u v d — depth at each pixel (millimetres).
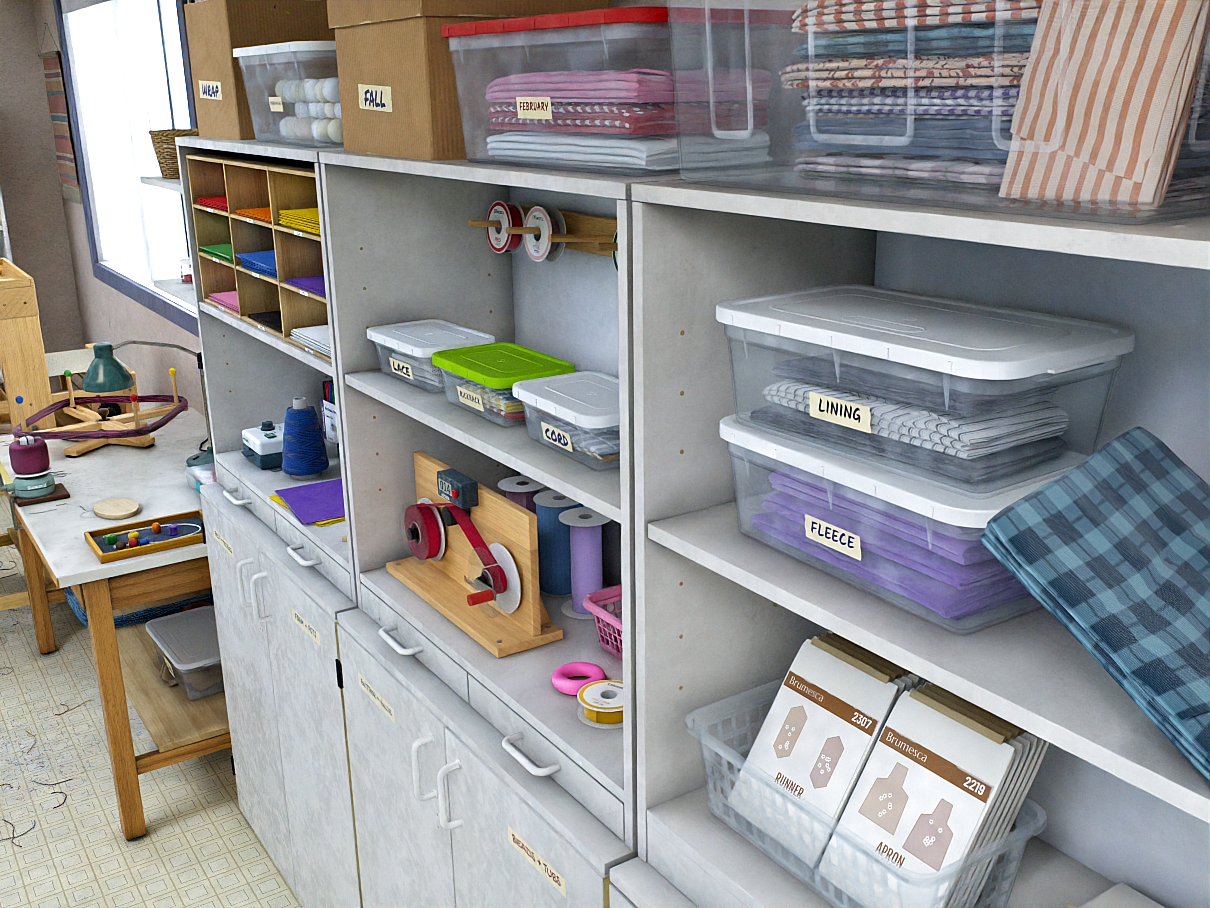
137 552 2763
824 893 1214
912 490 976
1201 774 787
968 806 1137
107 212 4908
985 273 1221
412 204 1926
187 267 4315
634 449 1242
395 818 1979
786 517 1176
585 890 1431
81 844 2936
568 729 1530
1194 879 1144
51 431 3542
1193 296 1040
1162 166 797
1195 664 806
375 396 1837
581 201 1833
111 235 4939
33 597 3855
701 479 1282
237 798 3115
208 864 2852
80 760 3305
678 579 1299
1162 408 1083
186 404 3763
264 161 2238
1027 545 816
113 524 2973
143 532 2895
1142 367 1093
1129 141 811
